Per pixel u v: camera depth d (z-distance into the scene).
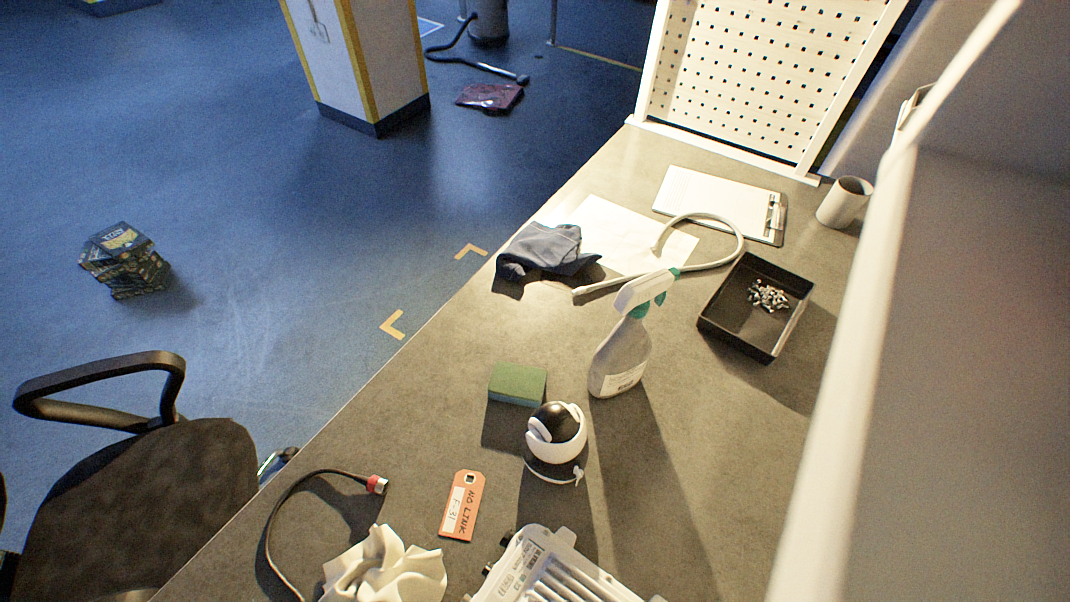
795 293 0.980
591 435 0.766
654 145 1.329
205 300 1.986
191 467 1.115
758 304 0.957
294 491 0.691
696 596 0.626
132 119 2.841
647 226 1.103
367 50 2.489
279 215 2.349
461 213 2.413
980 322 0.107
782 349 0.842
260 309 1.968
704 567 0.648
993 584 0.073
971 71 0.138
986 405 0.093
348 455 0.728
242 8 3.998
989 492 0.082
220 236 2.237
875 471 0.083
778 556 0.661
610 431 0.772
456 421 0.772
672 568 0.646
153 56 3.366
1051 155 0.141
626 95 3.298
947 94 0.145
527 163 2.719
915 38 1.264
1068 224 0.130
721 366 0.862
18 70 3.130
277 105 3.025
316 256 2.177
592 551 0.656
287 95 3.112
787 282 0.987
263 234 2.257
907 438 0.088
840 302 0.974
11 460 1.540
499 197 2.508
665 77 1.299
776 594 0.085
